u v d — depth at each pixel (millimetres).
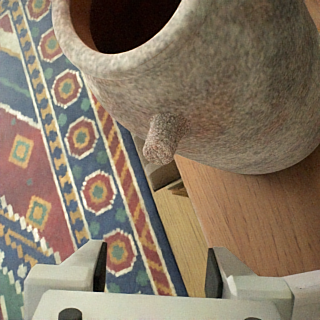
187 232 1366
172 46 205
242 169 349
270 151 316
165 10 347
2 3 1924
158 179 988
